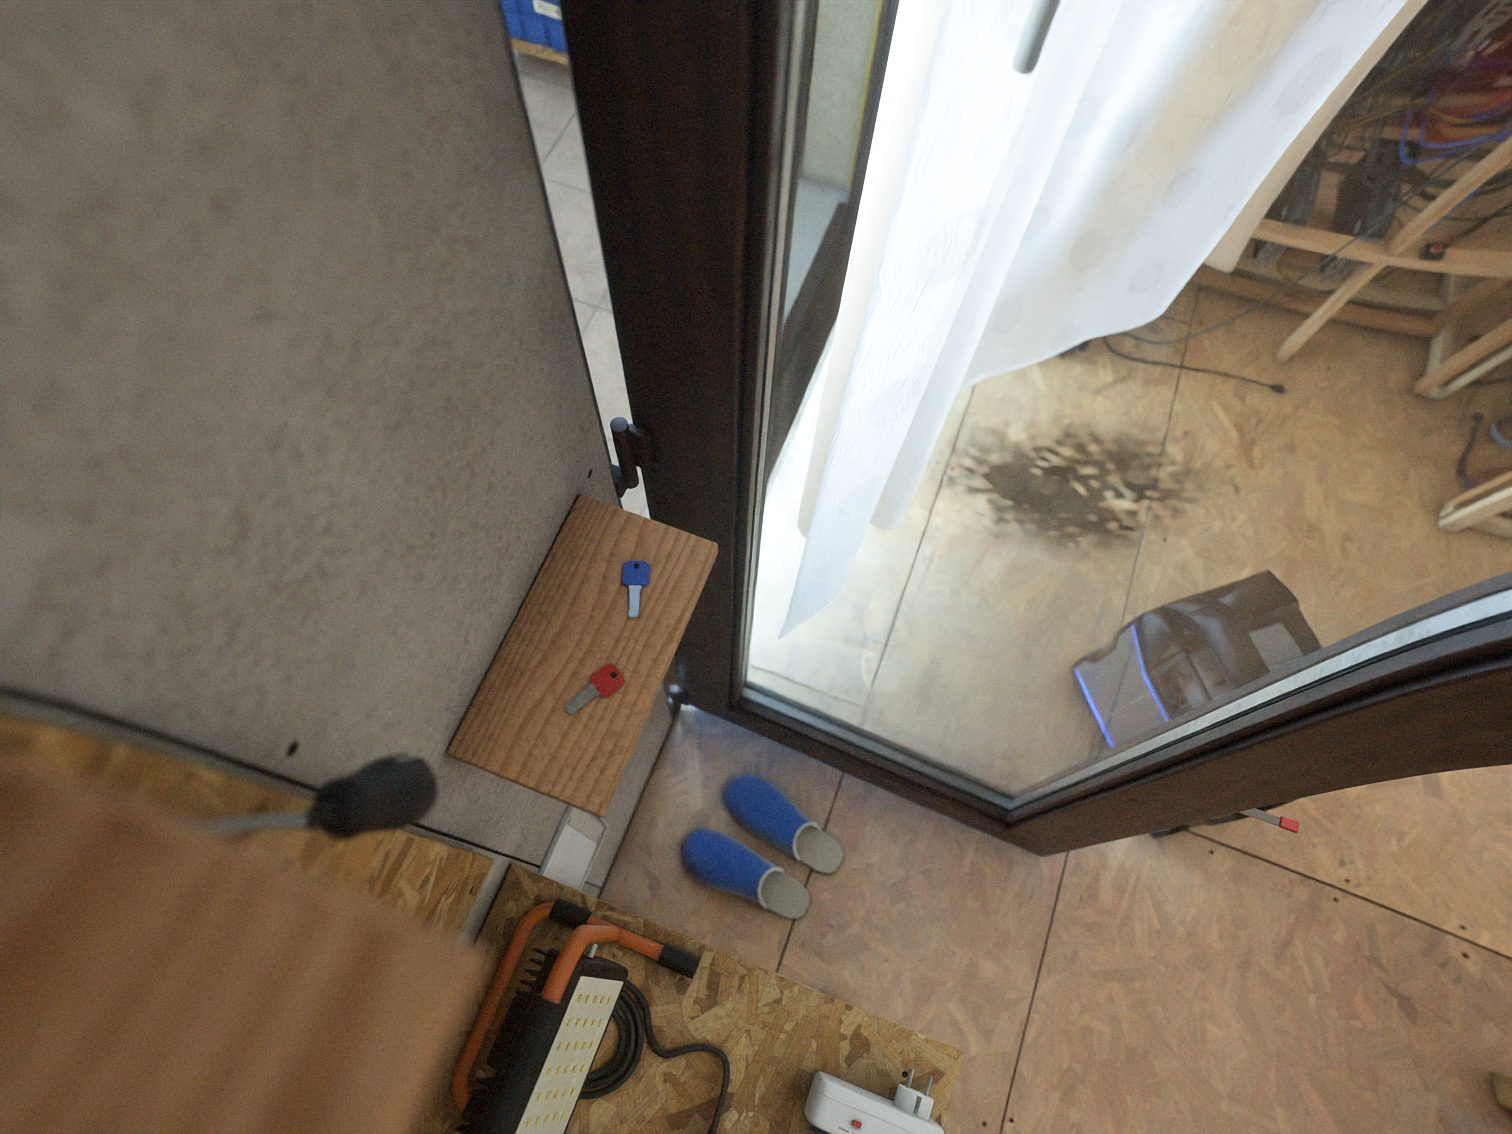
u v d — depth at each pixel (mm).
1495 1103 1614
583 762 662
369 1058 148
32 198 248
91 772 301
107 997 151
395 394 437
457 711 661
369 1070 147
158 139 272
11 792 162
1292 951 1675
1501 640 606
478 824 808
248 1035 148
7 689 295
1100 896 1703
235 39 286
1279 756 871
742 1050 897
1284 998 1645
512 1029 754
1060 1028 1615
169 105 272
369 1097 145
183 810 353
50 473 274
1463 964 1683
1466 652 629
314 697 463
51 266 256
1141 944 1672
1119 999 1636
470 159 427
